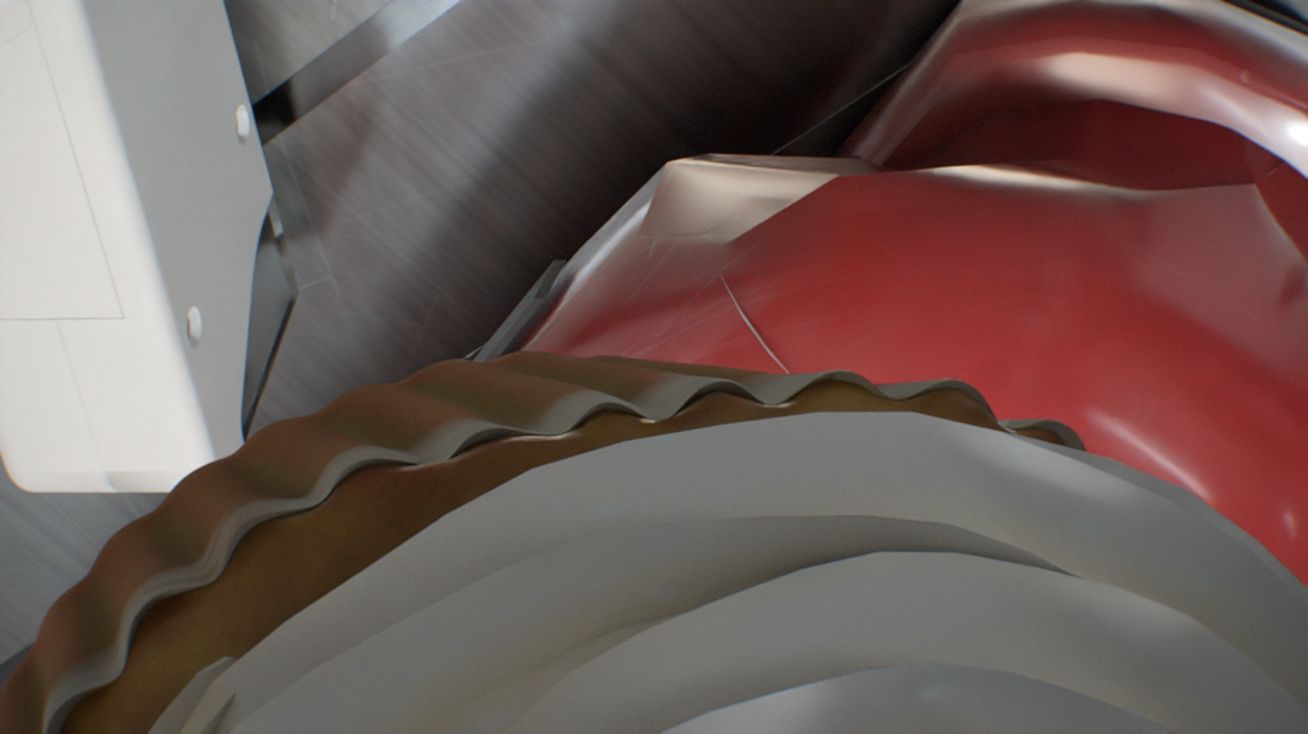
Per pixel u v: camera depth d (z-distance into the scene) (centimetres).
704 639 12.7
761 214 39.8
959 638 13.1
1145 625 13.3
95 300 40.2
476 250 45.2
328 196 45.0
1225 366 37.2
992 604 13.1
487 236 45.0
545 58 43.0
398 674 12.8
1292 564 37.3
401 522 13.7
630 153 43.8
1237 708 13.5
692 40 42.5
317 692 12.7
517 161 44.1
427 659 12.8
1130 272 37.2
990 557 13.2
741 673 12.7
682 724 12.1
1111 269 37.1
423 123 44.0
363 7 43.0
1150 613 13.3
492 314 45.8
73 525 49.6
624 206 41.2
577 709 12.5
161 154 40.1
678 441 13.3
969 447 13.5
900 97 41.0
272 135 44.4
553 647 12.9
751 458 13.4
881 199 37.5
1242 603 13.9
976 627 13.1
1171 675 13.4
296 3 43.1
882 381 36.7
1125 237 37.4
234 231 42.6
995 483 13.6
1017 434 14.8
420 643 12.8
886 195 37.5
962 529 13.1
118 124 38.8
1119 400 36.7
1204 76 39.4
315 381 47.1
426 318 46.0
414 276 45.6
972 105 40.1
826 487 13.4
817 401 14.4
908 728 12.6
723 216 39.8
